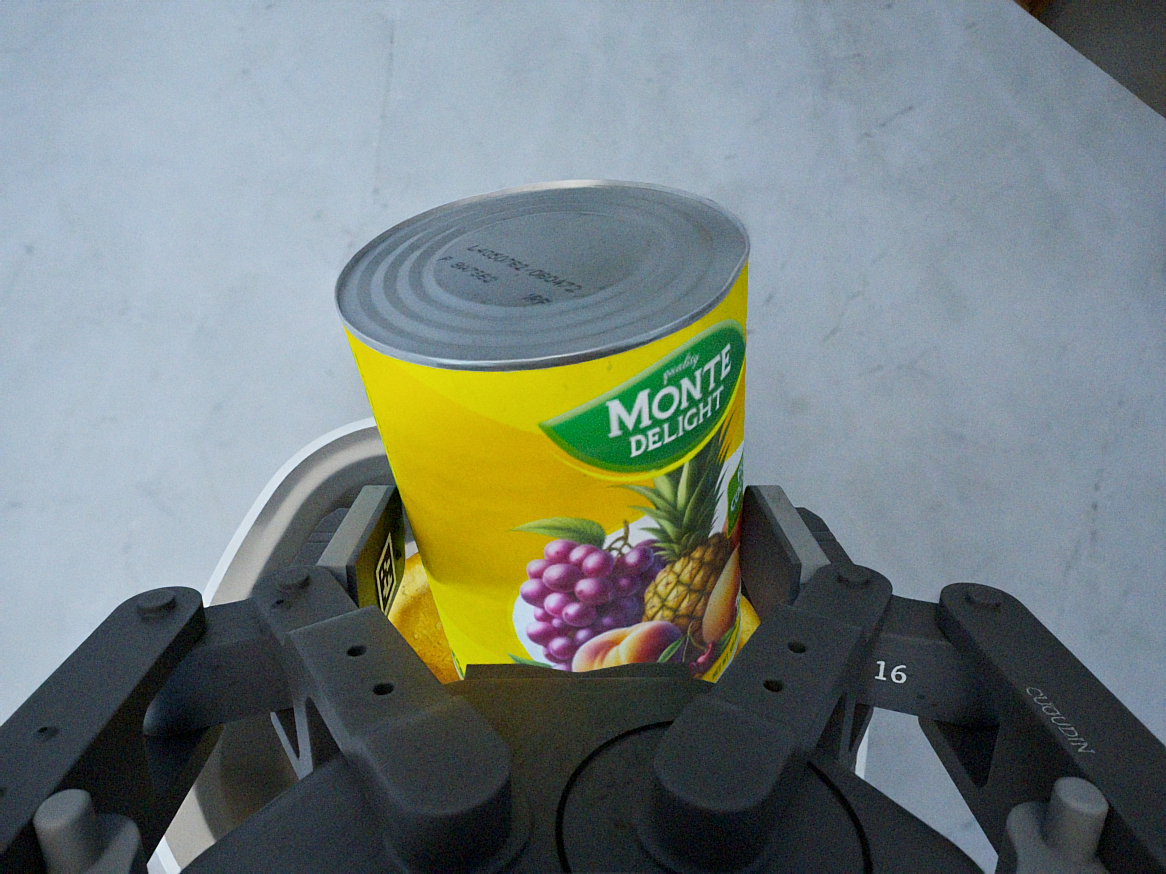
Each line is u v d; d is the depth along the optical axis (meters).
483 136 0.434
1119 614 0.403
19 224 0.385
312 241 0.403
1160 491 0.426
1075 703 0.099
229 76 0.424
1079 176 0.481
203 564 0.351
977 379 0.431
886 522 0.400
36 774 0.086
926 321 0.438
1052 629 0.395
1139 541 0.416
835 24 0.491
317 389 0.381
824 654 0.099
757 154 0.455
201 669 0.117
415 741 0.080
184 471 0.362
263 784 0.311
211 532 0.356
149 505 0.356
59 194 0.392
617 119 0.449
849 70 0.482
